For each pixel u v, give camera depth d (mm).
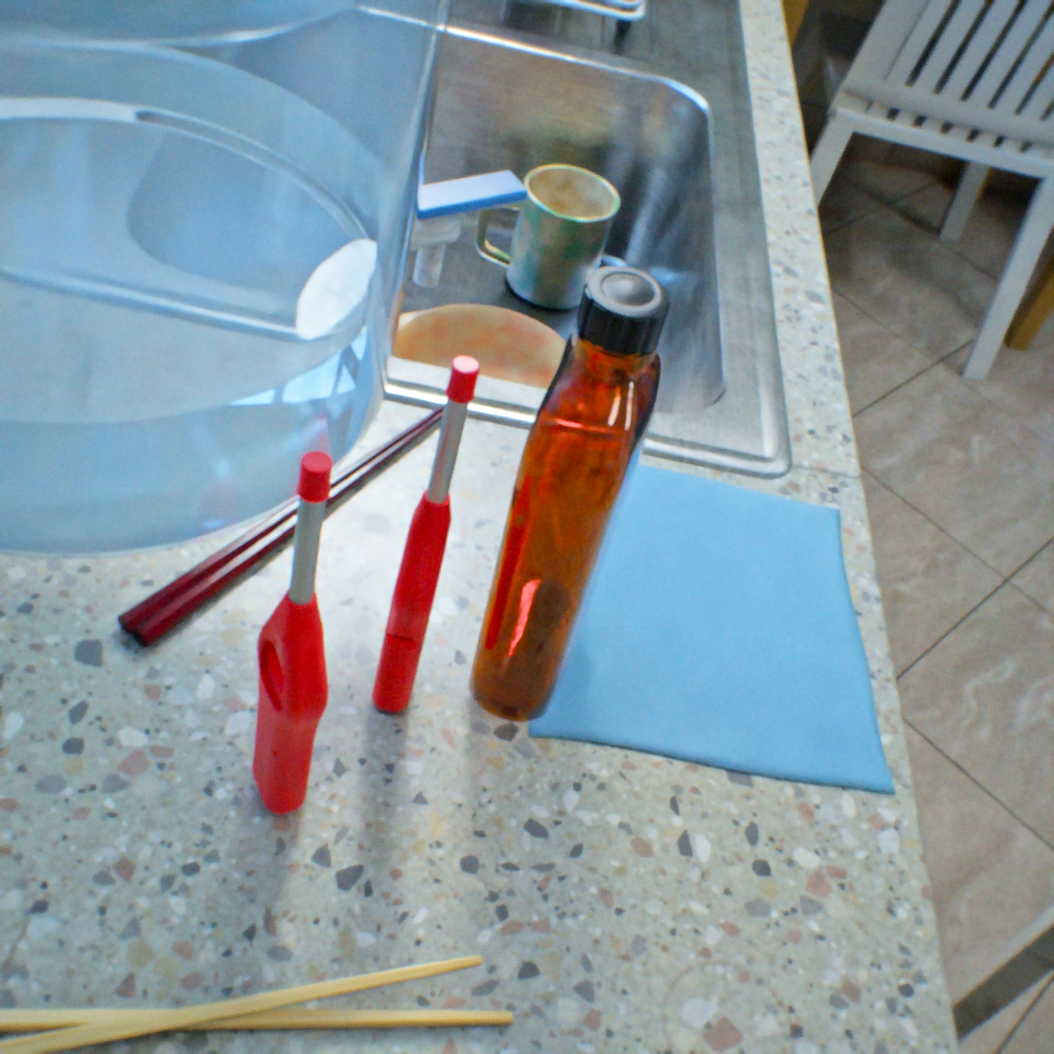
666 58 1063
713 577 645
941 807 1700
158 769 506
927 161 2956
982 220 2878
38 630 539
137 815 490
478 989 471
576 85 1031
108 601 557
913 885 543
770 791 561
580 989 480
